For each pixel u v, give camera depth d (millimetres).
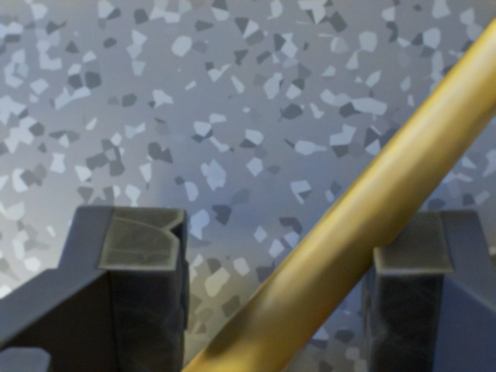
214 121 154
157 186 156
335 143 152
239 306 156
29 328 114
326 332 154
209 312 156
